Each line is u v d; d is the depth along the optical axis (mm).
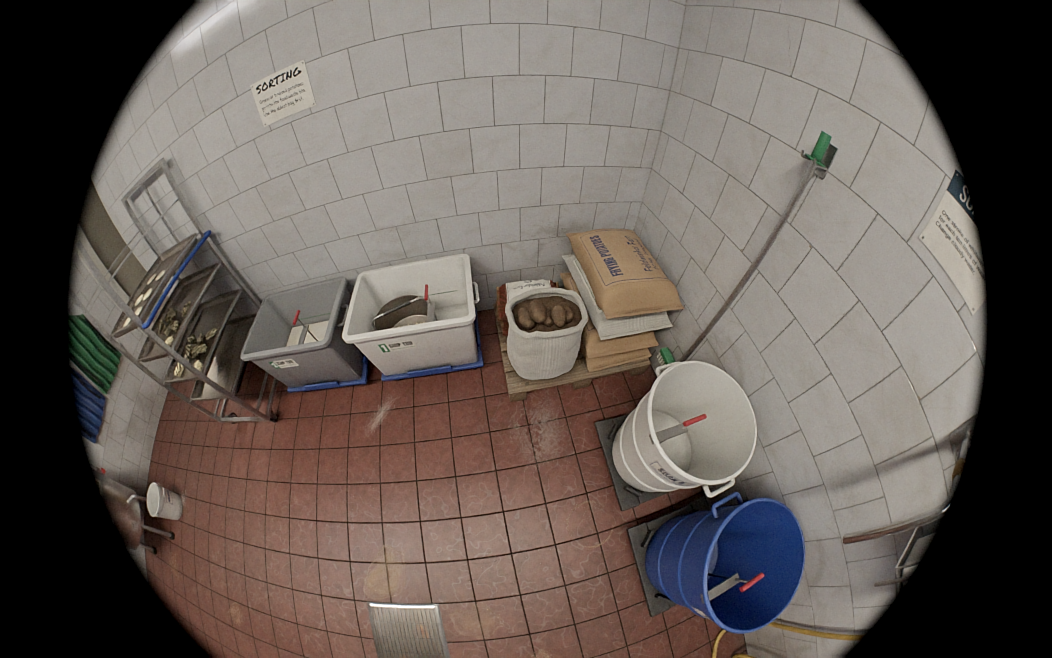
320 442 1240
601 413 1404
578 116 974
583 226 1450
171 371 764
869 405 373
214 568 601
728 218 835
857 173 329
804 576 435
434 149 978
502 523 1072
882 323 340
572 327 1101
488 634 743
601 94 904
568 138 1050
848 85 240
